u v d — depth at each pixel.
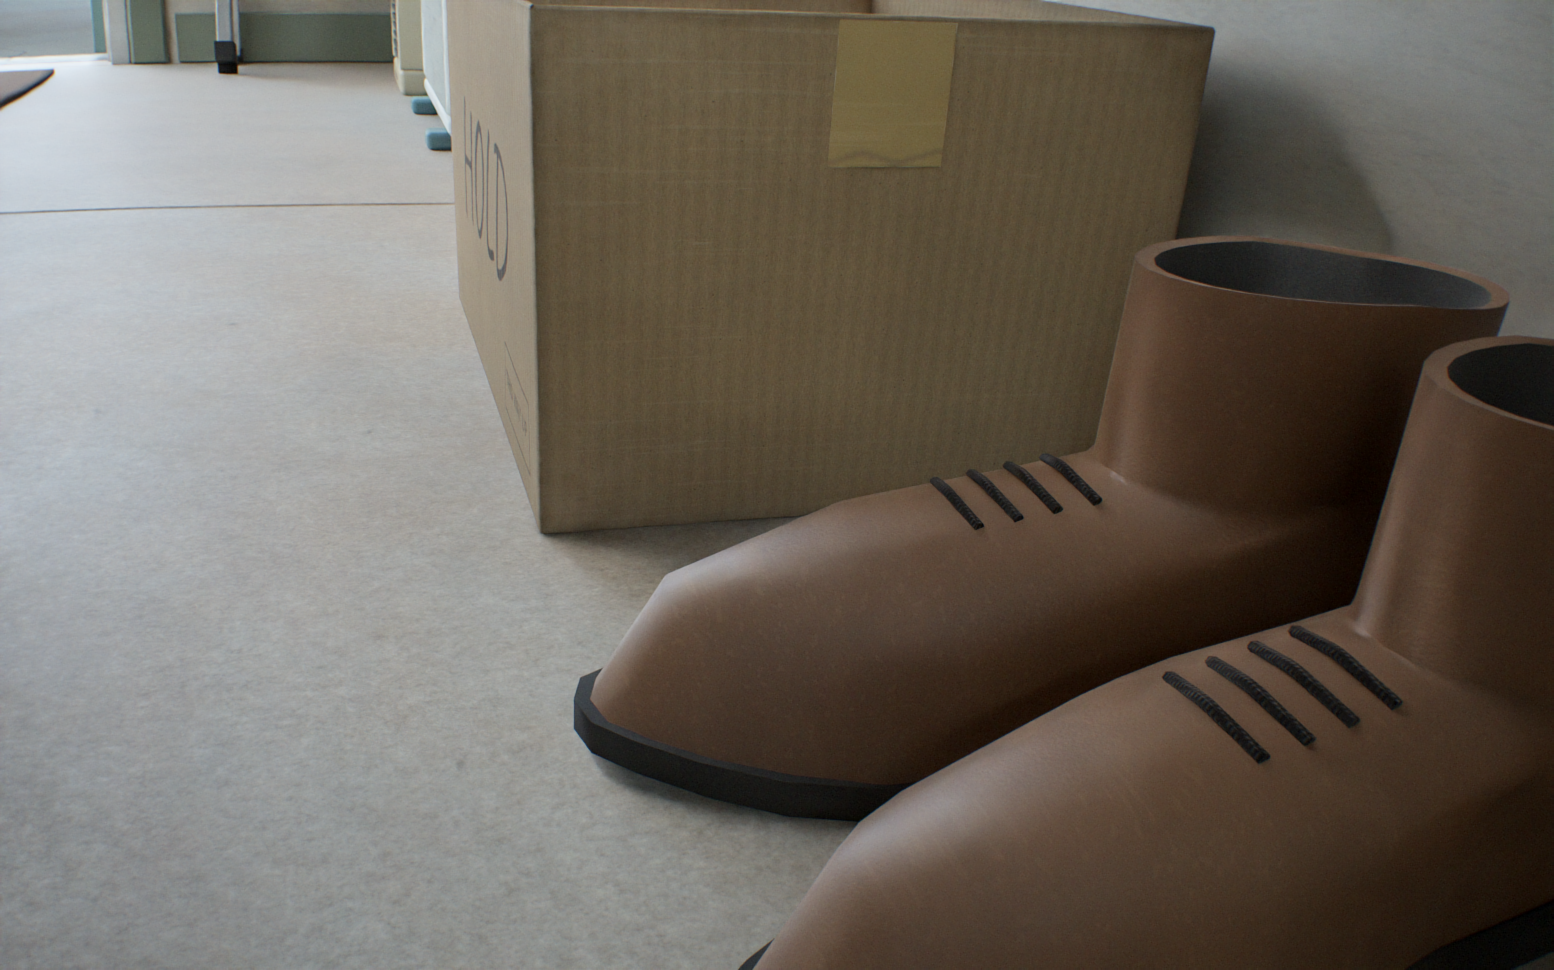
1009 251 0.583
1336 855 0.288
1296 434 0.389
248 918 0.360
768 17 0.510
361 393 0.747
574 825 0.404
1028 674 0.397
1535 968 0.357
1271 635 0.348
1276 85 0.573
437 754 0.434
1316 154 0.554
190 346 0.810
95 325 0.842
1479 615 0.301
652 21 0.499
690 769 0.410
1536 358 0.348
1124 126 0.569
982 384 0.611
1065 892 0.284
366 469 0.648
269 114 1.681
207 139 1.494
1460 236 0.483
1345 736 0.302
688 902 0.375
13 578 0.530
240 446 0.668
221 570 0.545
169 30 2.151
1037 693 0.401
